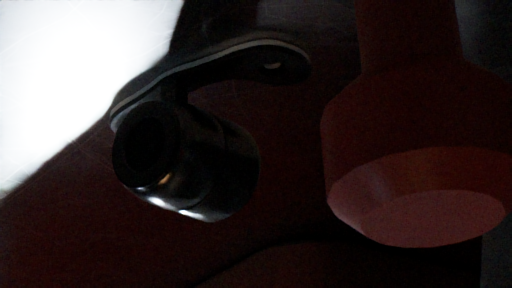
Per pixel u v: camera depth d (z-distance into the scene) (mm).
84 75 325
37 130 351
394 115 209
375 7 229
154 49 314
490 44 308
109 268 437
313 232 408
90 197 388
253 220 400
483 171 205
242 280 417
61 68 322
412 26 223
